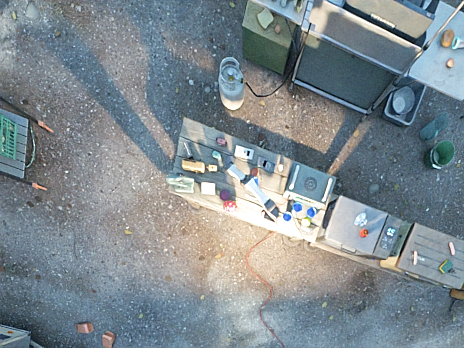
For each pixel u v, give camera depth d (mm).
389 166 3134
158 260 3204
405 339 3670
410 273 2720
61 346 3368
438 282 2688
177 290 3304
